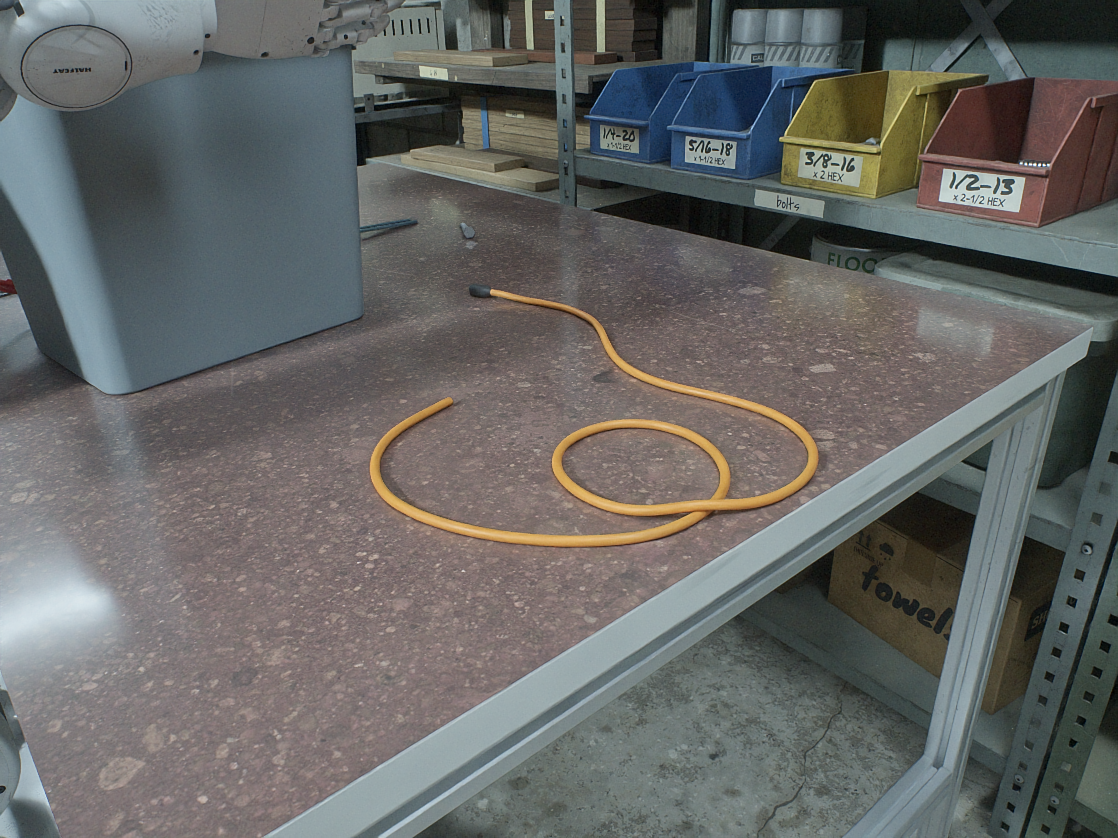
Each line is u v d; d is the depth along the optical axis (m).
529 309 0.875
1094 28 1.189
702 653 1.514
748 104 1.330
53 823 0.889
